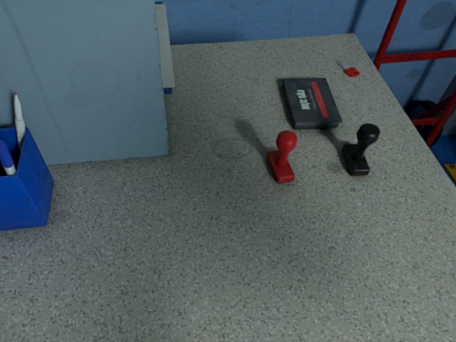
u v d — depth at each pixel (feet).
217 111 2.072
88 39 1.353
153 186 1.745
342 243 1.587
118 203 1.683
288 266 1.516
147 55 1.427
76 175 1.774
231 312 1.399
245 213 1.665
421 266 1.535
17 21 1.280
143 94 1.560
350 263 1.533
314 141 1.947
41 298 1.419
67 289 1.441
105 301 1.415
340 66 2.341
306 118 1.983
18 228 1.587
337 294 1.453
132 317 1.381
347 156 1.833
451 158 5.548
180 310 1.399
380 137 1.973
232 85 2.212
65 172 1.784
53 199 1.689
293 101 2.064
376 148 1.925
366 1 4.363
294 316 1.397
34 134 1.653
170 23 4.233
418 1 4.461
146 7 1.292
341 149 1.916
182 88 2.185
